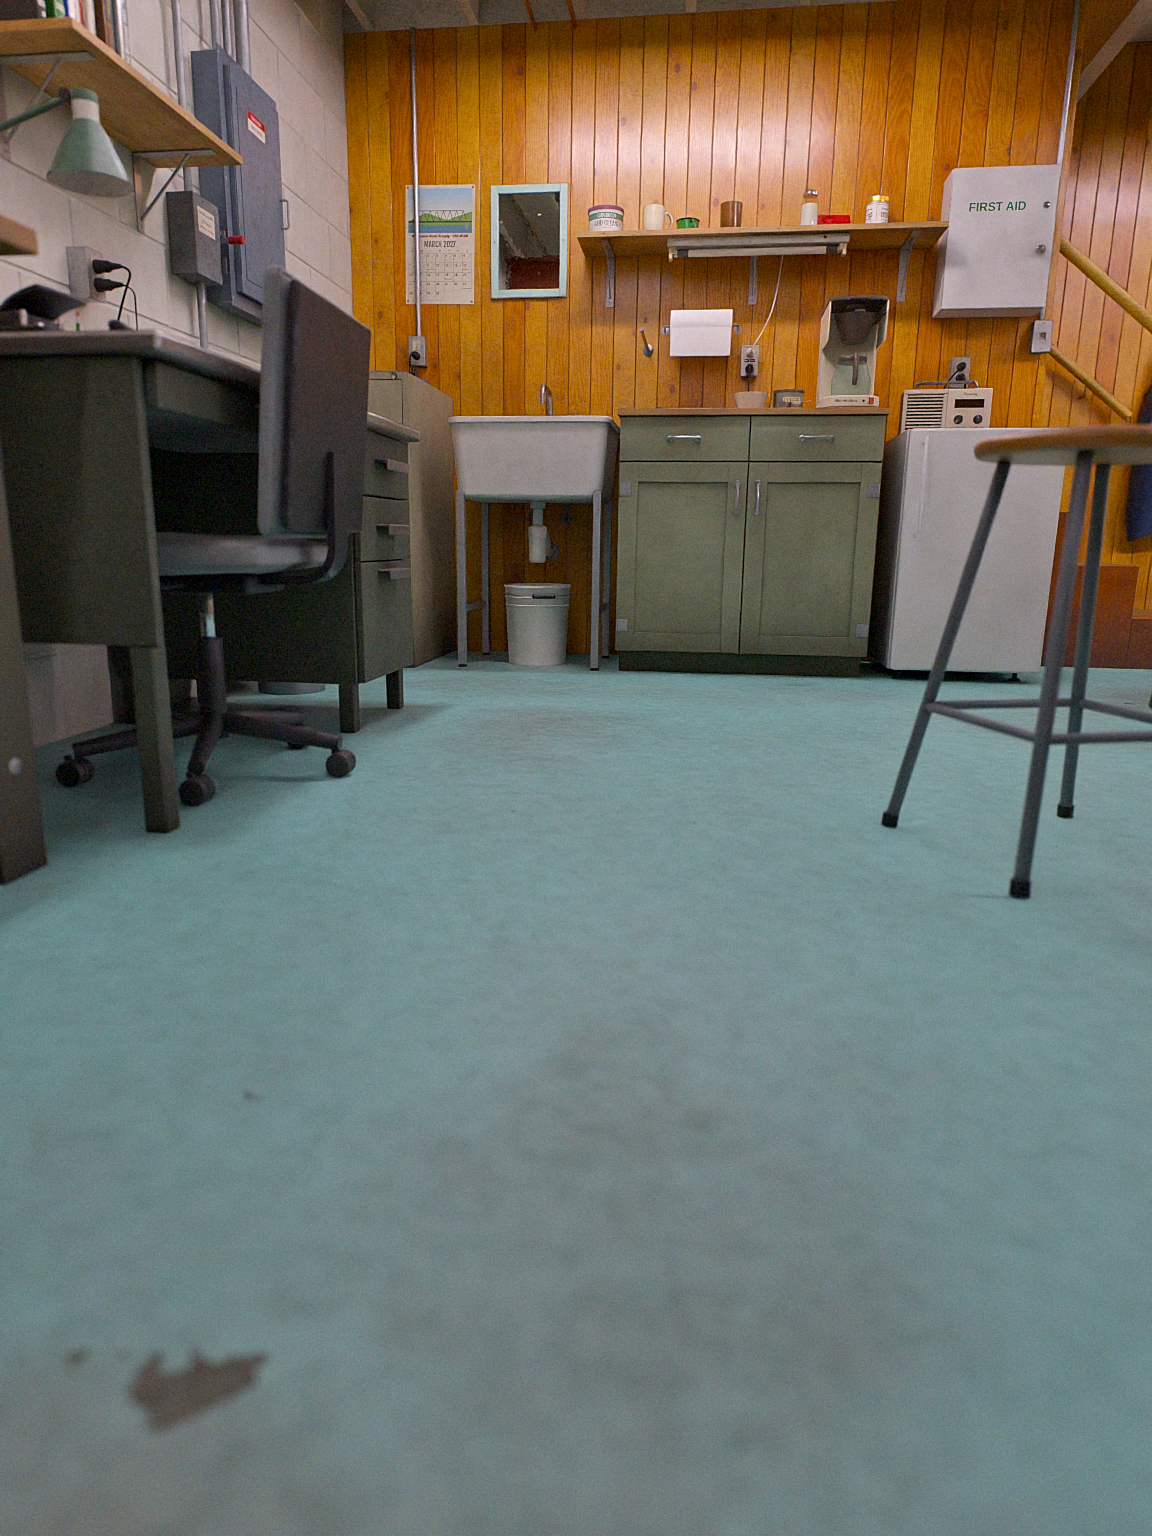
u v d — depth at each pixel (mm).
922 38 3495
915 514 3311
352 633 2343
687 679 3420
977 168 3431
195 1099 832
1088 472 1298
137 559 1473
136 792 1825
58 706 2268
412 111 3761
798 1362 573
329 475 1810
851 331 3261
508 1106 828
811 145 3618
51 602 1508
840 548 3375
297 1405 540
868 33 3515
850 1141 785
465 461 3504
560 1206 704
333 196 3734
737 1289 628
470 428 3466
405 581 2646
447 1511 482
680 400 3880
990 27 3459
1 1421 528
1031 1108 834
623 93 3666
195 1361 568
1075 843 1582
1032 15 3434
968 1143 784
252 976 1067
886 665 3513
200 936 1172
